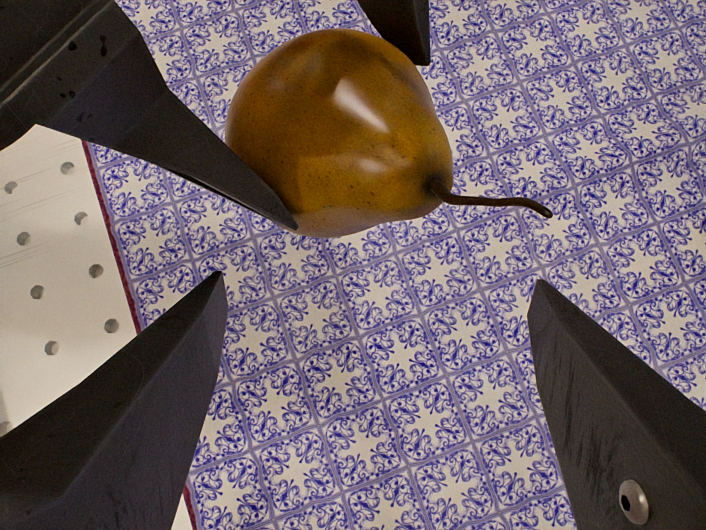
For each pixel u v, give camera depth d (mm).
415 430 455
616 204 497
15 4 82
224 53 530
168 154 116
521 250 488
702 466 70
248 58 529
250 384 463
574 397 96
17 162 507
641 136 505
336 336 472
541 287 110
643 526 78
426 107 146
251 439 454
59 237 492
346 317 475
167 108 112
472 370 466
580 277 483
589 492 92
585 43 532
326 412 458
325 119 141
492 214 489
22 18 83
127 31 88
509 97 520
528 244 489
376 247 488
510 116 516
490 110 517
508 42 533
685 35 535
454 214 493
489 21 538
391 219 148
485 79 524
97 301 479
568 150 507
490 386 463
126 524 81
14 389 463
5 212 497
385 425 456
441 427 456
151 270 484
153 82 104
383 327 474
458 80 524
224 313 116
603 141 507
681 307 477
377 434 455
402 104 141
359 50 151
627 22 538
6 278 484
